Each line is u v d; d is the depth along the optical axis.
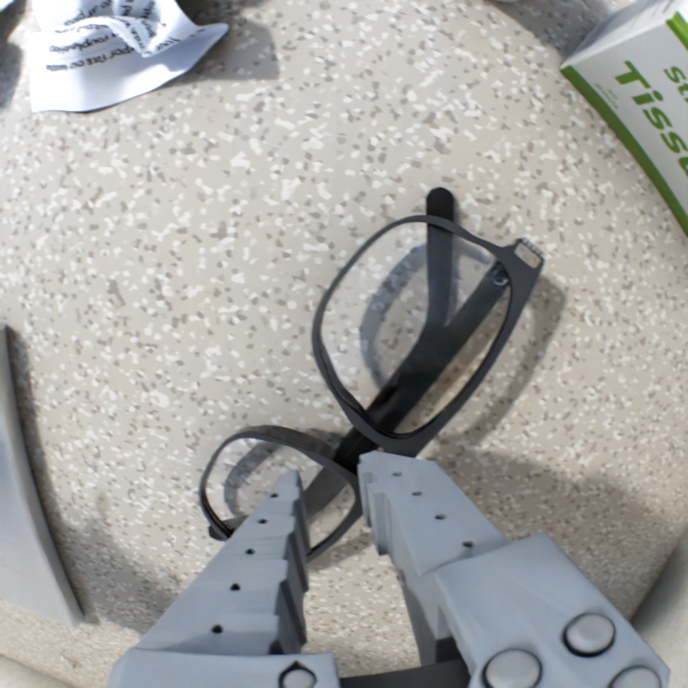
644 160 0.120
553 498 0.162
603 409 0.152
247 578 0.065
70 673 0.204
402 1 0.109
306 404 0.145
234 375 0.142
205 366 0.140
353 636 0.182
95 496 0.154
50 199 0.122
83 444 0.147
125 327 0.136
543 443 0.154
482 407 0.148
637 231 0.132
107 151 0.119
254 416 0.146
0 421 0.130
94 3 0.092
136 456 0.149
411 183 0.127
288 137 0.122
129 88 0.113
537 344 0.143
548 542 0.050
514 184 0.127
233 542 0.076
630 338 0.144
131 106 0.115
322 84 0.117
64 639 0.189
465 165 0.126
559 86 0.118
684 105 0.079
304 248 0.131
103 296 0.132
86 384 0.141
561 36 0.112
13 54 0.103
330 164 0.125
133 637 0.184
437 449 0.152
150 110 0.116
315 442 0.127
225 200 0.126
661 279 0.138
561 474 0.159
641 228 0.132
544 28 0.111
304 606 0.174
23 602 0.162
